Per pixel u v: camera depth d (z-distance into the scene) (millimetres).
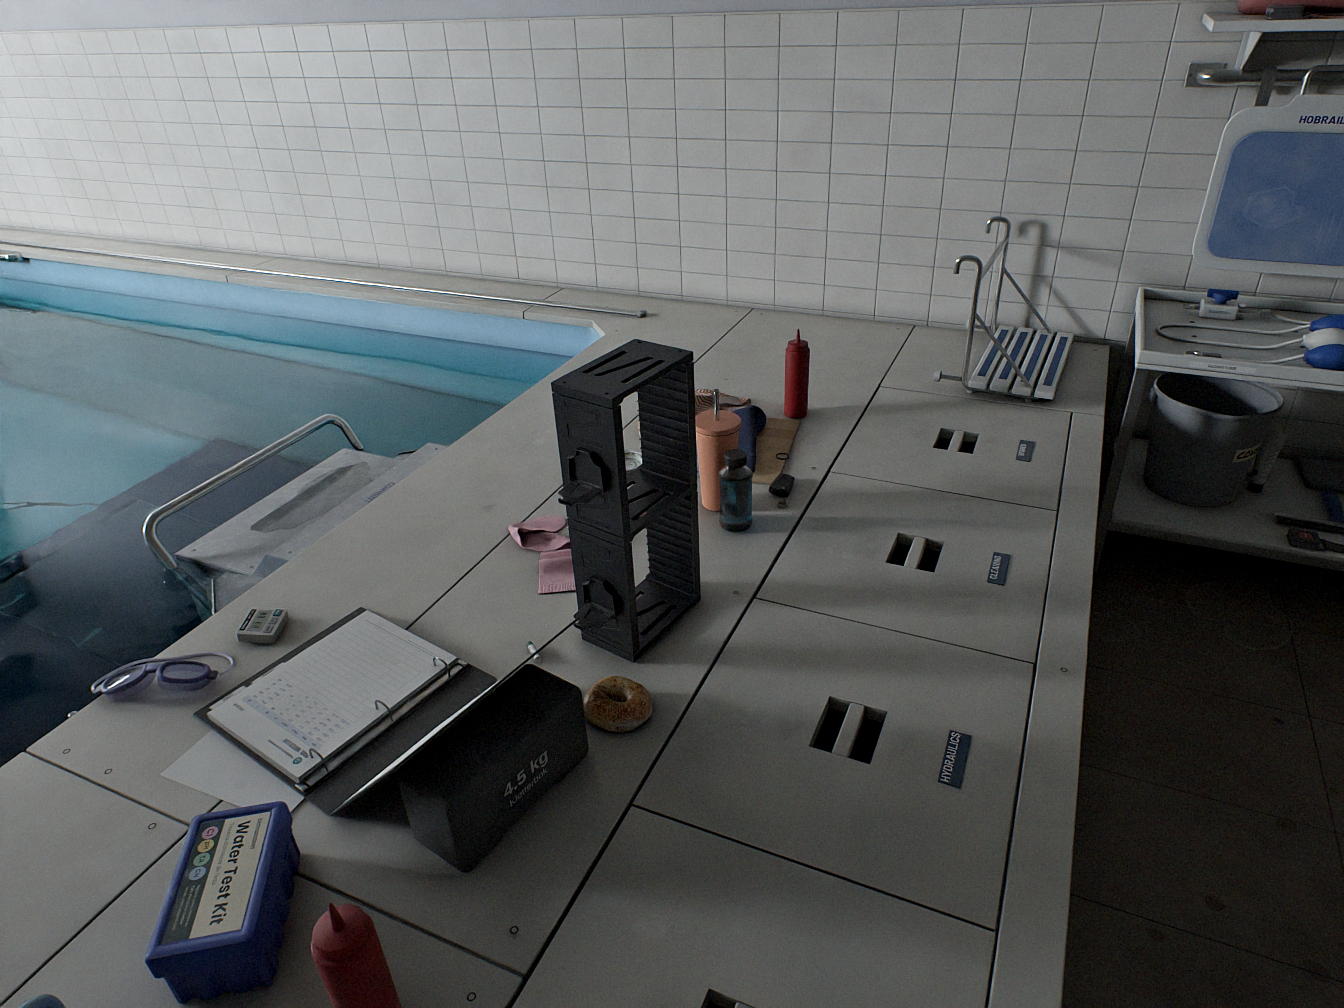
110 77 3365
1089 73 2073
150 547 1828
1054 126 2155
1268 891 1425
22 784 1175
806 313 2654
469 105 2790
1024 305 2389
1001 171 2252
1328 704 1770
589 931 964
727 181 2562
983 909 968
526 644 1369
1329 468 2193
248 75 3089
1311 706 1767
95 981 935
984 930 947
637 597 1475
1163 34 1980
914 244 2430
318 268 3295
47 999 836
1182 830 1530
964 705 1234
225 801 1137
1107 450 2444
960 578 1488
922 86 2232
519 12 2577
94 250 3613
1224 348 1937
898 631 1378
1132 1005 1279
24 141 3746
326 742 1196
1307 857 1475
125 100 3390
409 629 1426
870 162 2373
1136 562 2207
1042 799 1089
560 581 1519
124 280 3529
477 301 2879
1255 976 1308
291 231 3365
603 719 1207
